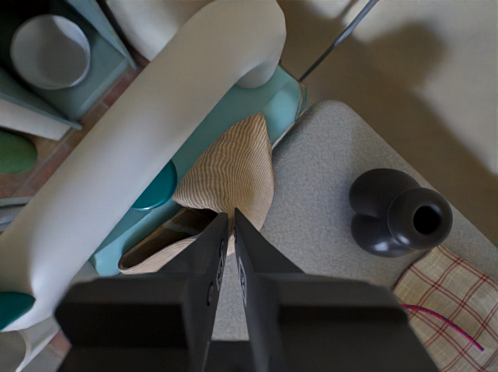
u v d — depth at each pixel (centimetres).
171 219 14.9
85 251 8.6
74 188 7.5
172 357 5.1
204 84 7.9
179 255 7.9
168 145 8.4
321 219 21.3
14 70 89.4
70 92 91.6
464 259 22.9
